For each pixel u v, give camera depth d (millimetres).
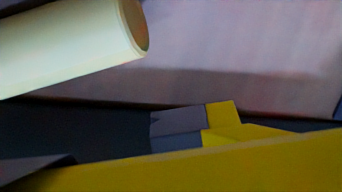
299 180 67
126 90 300
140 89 300
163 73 293
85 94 301
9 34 248
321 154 72
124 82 296
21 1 261
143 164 76
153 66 290
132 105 307
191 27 274
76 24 241
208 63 290
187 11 268
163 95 303
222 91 303
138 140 293
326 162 70
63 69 248
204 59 288
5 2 262
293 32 278
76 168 80
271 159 73
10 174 72
